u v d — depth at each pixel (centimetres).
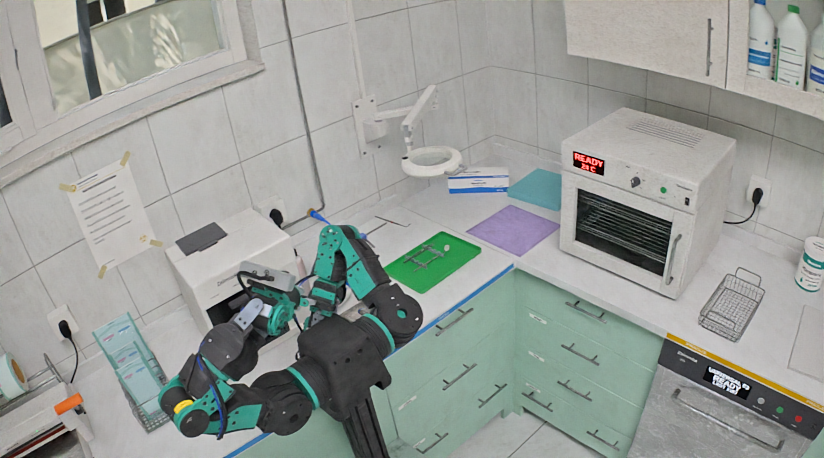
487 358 185.1
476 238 180.8
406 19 180.2
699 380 127.6
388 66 182.5
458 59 204.5
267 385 88.6
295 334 147.8
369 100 180.4
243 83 147.3
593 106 188.0
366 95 180.5
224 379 75.4
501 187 205.6
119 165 127.8
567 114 199.3
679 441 142.0
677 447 143.6
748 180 149.1
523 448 201.8
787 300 129.3
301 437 133.0
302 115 165.7
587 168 143.8
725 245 158.2
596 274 155.8
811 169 127.7
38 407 103.4
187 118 138.6
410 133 158.6
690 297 139.7
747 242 156.3
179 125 137.6
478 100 220.6
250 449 121.4
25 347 118.1
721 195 140.8
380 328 101.5
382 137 191.9
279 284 77.9
